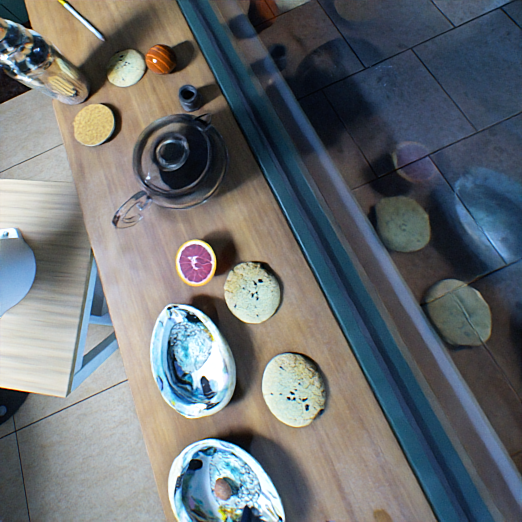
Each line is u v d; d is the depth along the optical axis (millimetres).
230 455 410
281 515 367
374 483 390
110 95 616
